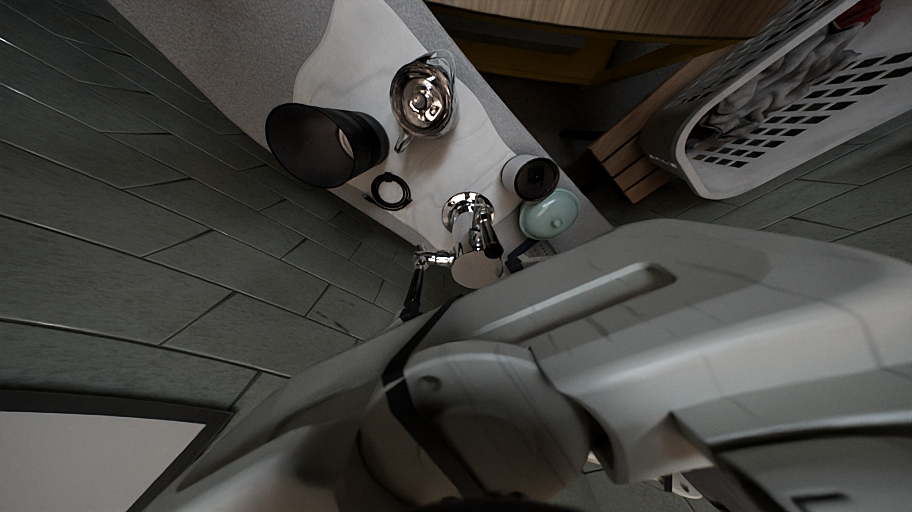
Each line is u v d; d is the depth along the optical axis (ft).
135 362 0.887
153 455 0.778
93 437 0.752
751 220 2.297
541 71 3.182
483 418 0.191
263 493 0.186
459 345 0.196
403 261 2.440
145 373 0.882
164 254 1.152
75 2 2.046
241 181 1.759
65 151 1.243
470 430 0.195
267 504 0.189
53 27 1.749
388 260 2.273
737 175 2.454
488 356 0.184
